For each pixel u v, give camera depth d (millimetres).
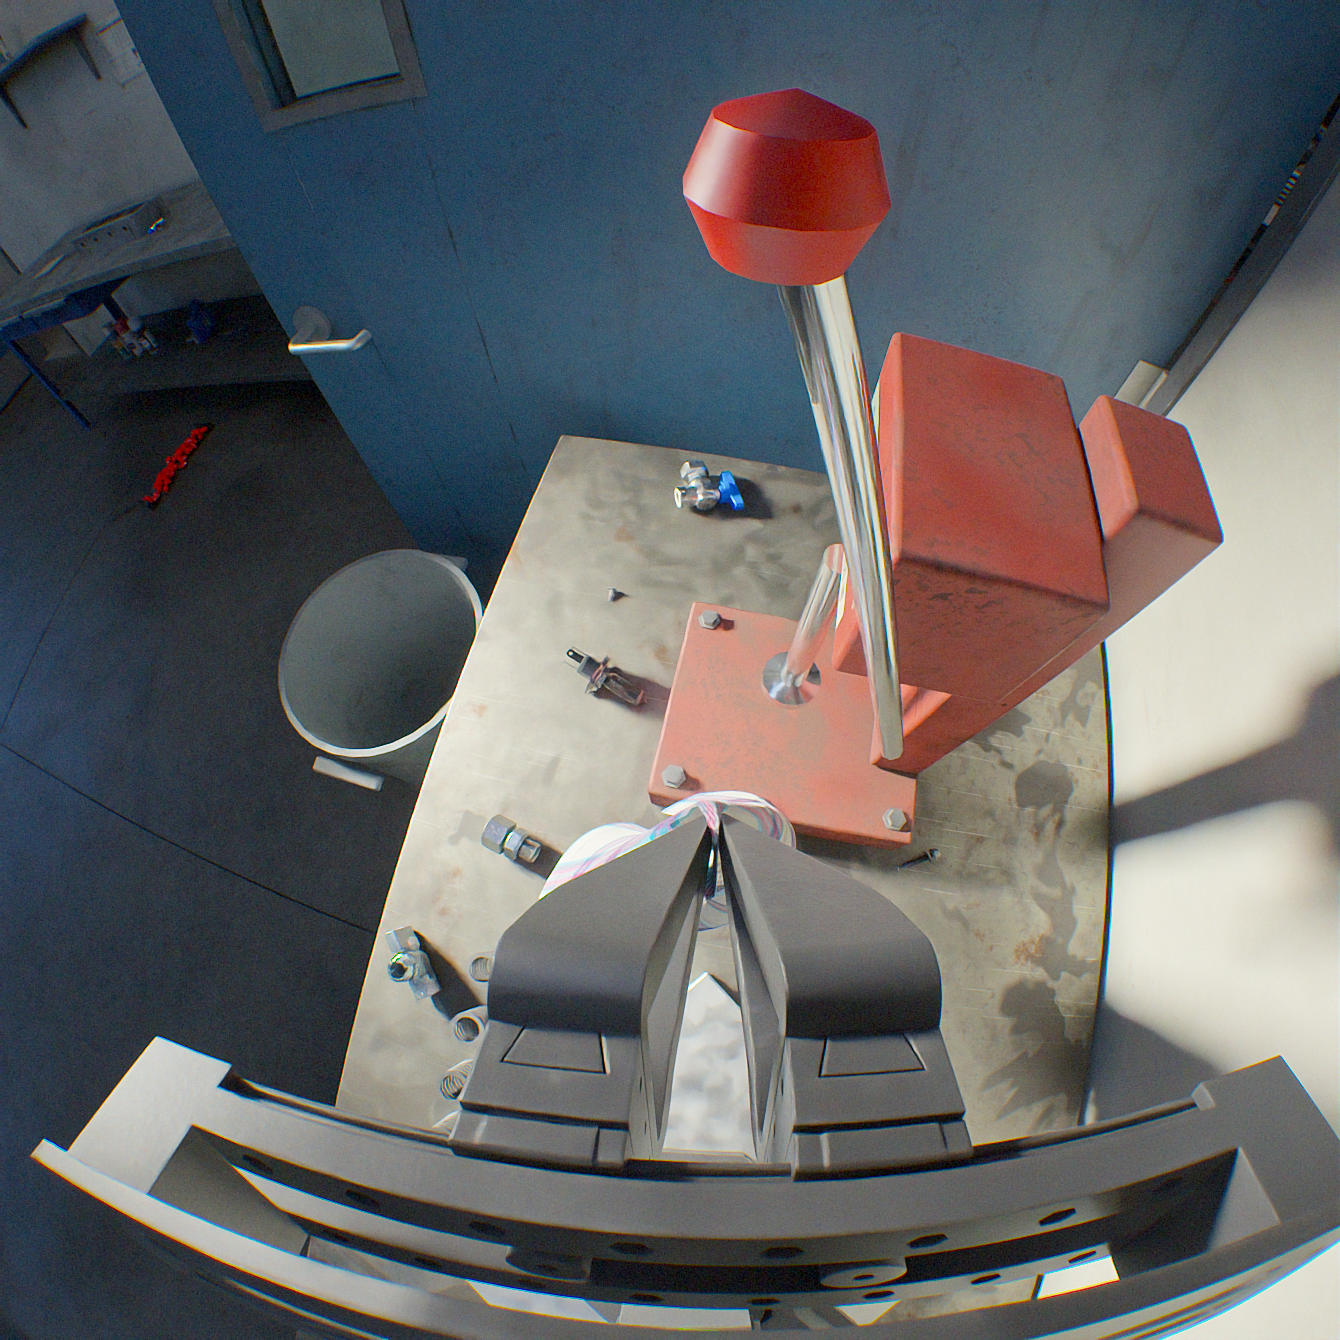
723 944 509
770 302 598
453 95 407
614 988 65
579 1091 56
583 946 69
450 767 577
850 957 65
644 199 506
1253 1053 270
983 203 422
